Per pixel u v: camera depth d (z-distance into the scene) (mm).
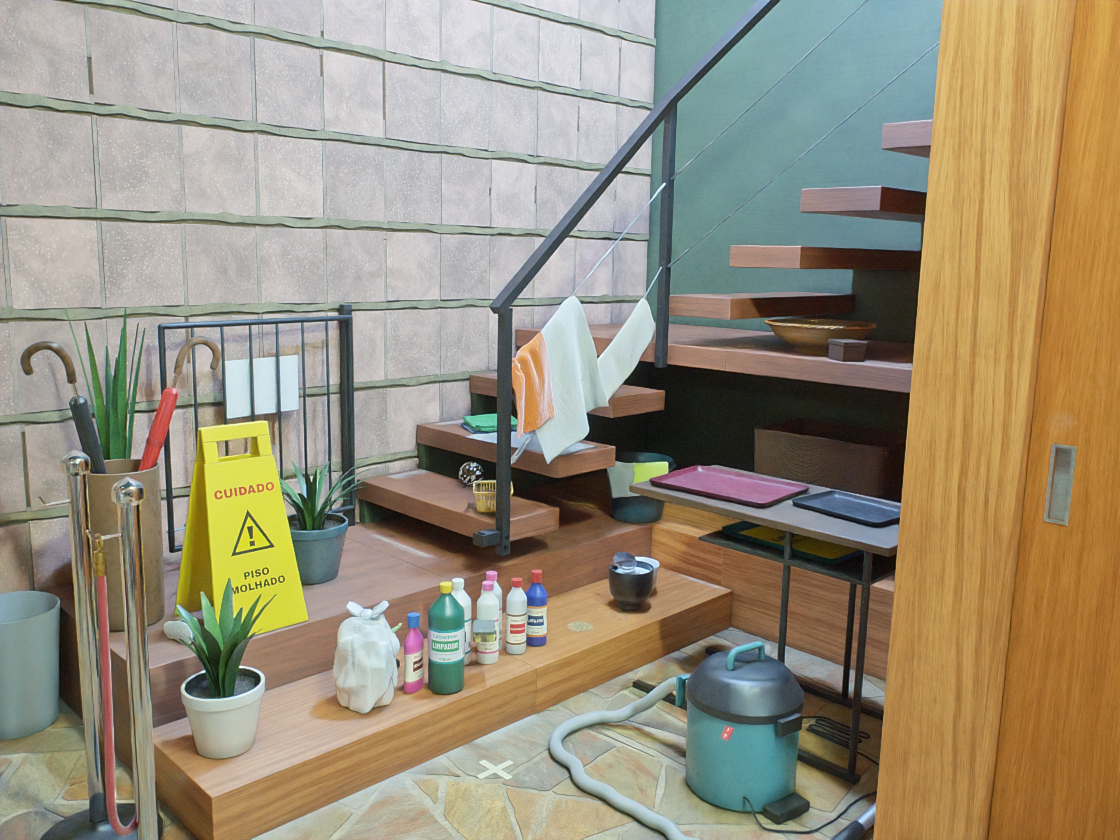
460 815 2396
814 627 3390
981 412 1823
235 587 2660
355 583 3128
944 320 1855
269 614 2722
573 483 4559
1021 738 1867
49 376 2960
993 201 1766
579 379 3311
